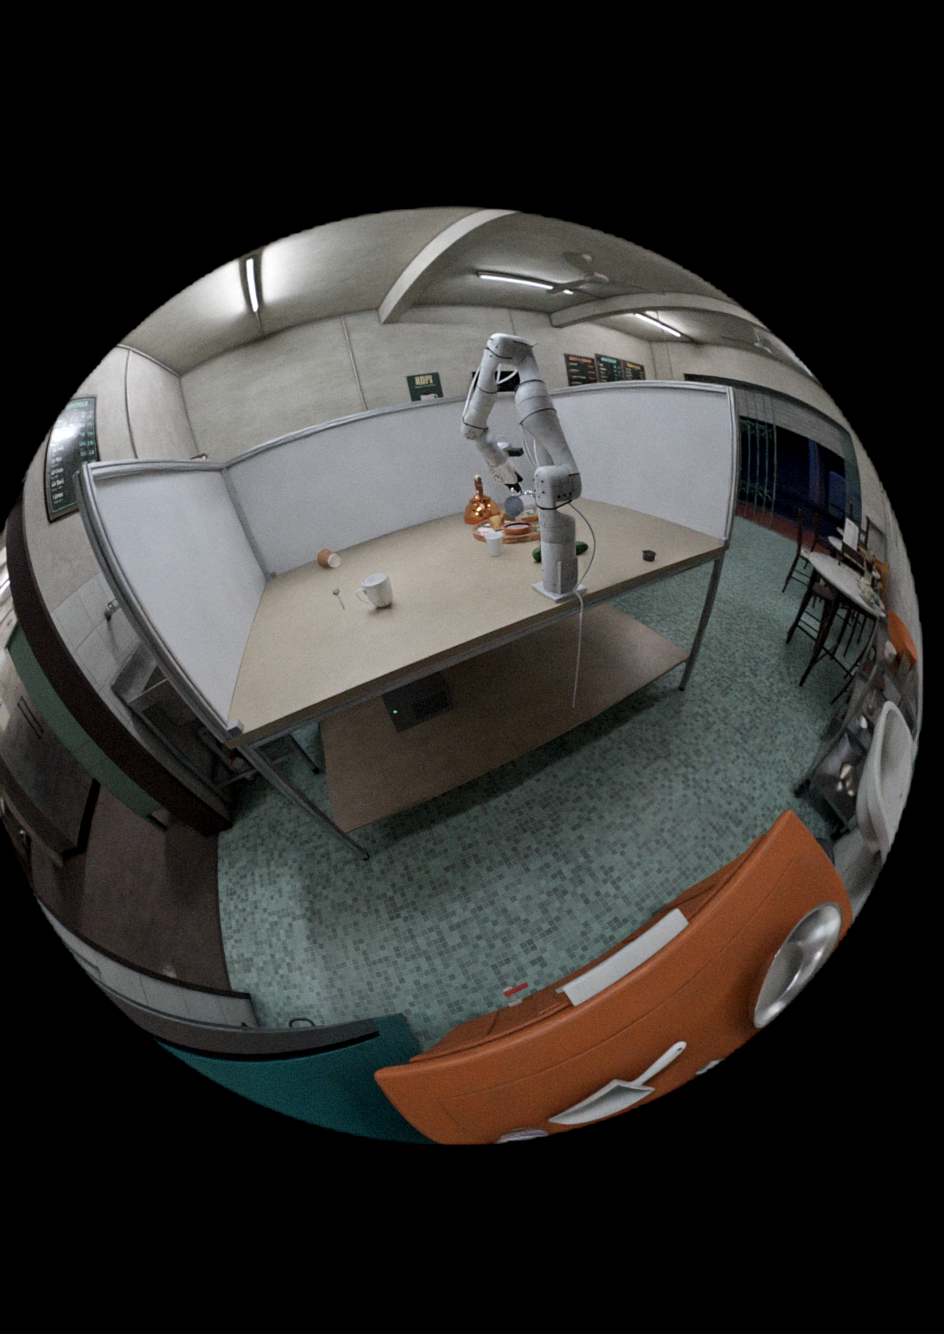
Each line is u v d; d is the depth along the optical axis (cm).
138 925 86.5
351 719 155.6
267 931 97.6
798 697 126.5
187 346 110.3
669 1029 16.9
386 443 142.3
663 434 101.1
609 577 88.5
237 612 101.2
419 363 271.6
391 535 166.8
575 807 123.4
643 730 143.7
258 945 92.1
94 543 30.5
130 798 116.8
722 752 121.9
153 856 125.0
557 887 100.6
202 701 57.1
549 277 140.8
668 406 89.2
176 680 52.0
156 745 108.1
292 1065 20.3
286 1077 15.8
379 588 91.8
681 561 91.9
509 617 80.5
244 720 69.0
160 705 106.2
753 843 38.4
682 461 100.7
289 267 64.8
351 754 138.4
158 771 104.1
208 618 76.9
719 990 18.2
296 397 249.0
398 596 102.3
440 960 87.1
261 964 85.2
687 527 116.4
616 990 25.5
